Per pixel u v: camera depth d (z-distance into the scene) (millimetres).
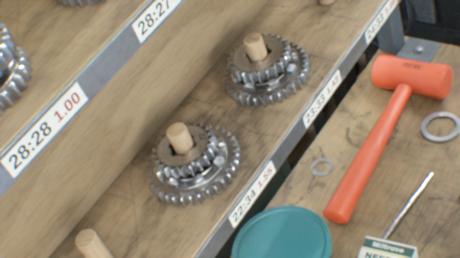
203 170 687
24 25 526
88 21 505
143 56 702
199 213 652
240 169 674
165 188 667
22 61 473
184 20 736
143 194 688
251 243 857
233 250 855
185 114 748
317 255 819
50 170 645
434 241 877
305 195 982
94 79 477
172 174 654
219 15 778
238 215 655
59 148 647
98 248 603
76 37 495
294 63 730
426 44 1106
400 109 1006
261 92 717
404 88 1022
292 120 698
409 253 835
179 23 731
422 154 972
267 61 716
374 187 958
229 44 804
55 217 664
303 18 800
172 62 737
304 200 977
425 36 1384
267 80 743
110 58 484
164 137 684
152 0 501
